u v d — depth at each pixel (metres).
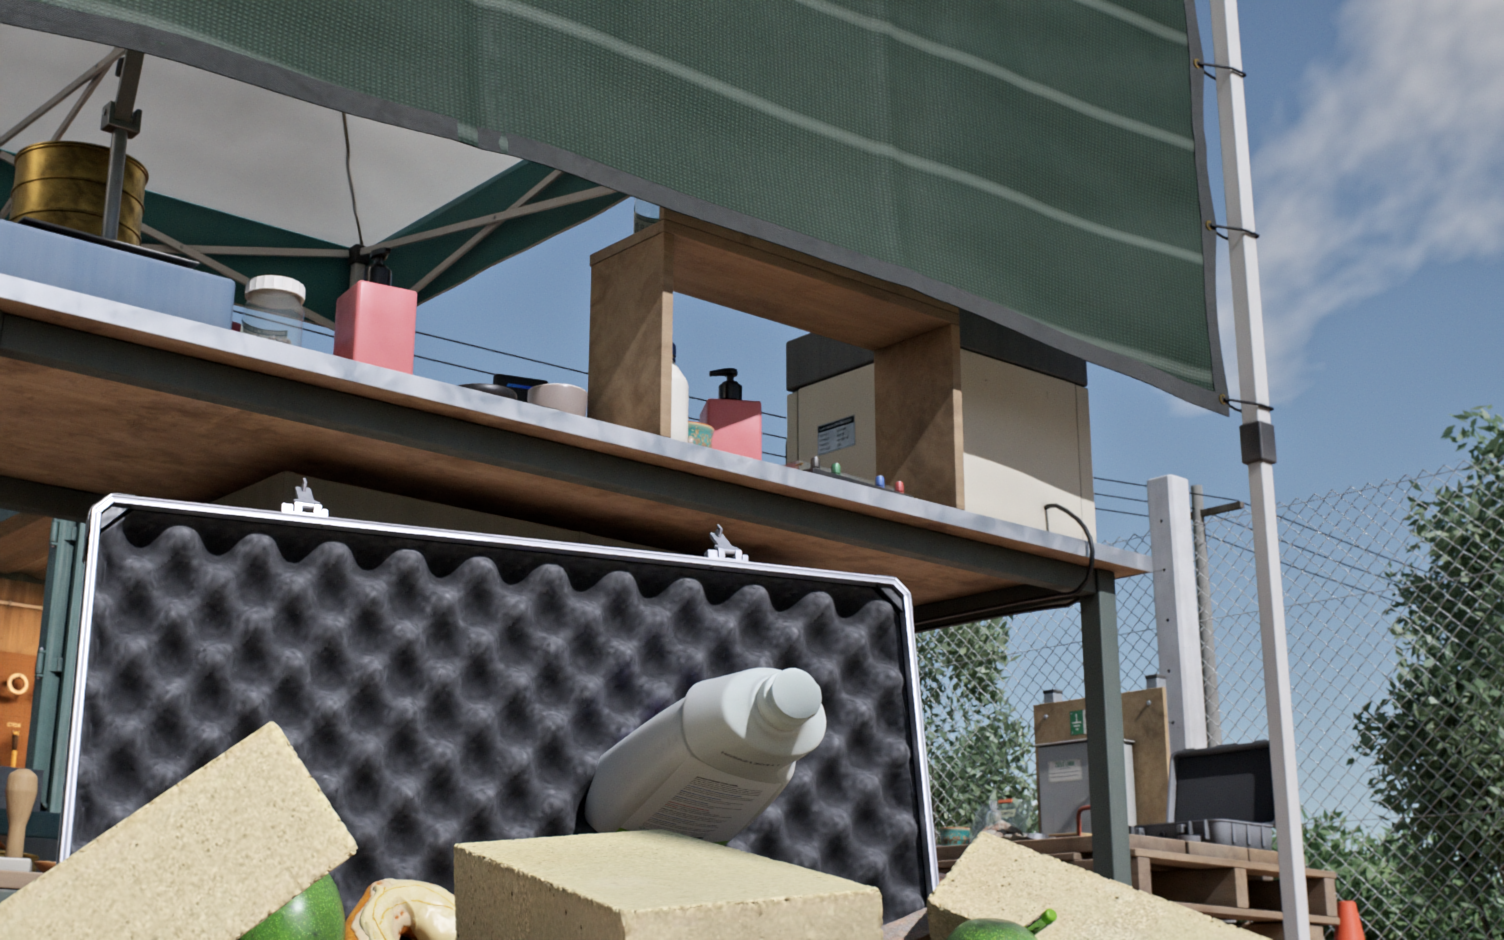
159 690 1.149
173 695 1.146
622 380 2.595
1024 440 3.033
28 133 5.171
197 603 1.186
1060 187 2.996
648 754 1.119
